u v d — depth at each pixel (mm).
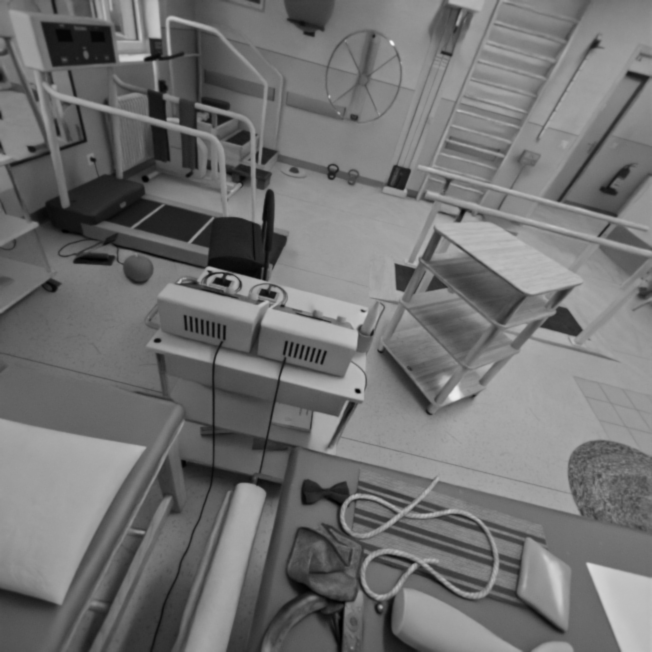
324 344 909
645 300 3881
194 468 1483
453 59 3837
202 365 983
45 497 642
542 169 4438
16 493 634
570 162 6069
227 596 727
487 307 1564
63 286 2138
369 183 4873
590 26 3521
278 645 597
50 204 2393
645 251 2250
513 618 722
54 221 2475
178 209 2906
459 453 1824
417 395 2072
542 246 4509
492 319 1496
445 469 1735
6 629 562
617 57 3643
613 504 1782
